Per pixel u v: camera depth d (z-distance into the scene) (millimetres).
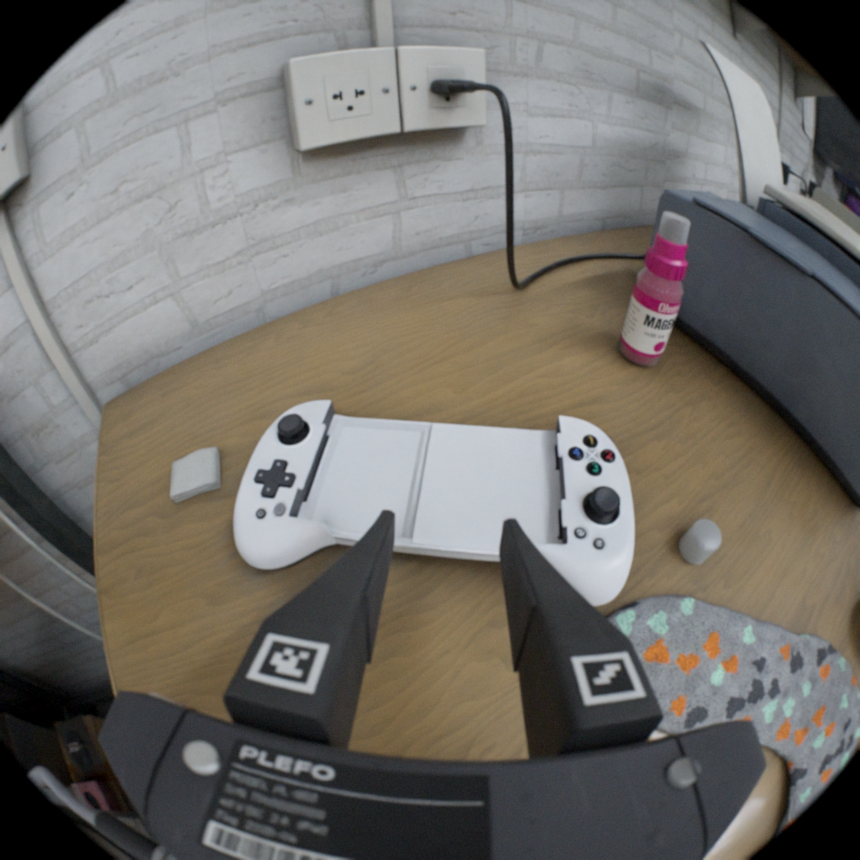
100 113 134
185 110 181
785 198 207
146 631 165
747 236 205
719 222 222
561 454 195
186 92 169
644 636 154
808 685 108
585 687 58
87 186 172
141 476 235
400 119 257
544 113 323
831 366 178
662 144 414
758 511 195
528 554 111
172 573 190
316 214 309
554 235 458
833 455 194
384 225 350
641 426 246
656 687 136
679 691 133
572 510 174
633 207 484
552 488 194
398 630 173
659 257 221
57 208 164
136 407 283
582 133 359
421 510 190
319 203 303
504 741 136
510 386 274
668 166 451
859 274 165
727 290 247
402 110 248
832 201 421
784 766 83
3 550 284
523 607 95
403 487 204
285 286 342
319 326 332
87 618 458
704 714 121
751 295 227
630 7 215
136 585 182
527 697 79
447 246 401
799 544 174
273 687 55
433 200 354
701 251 252
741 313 243
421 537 181
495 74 270
